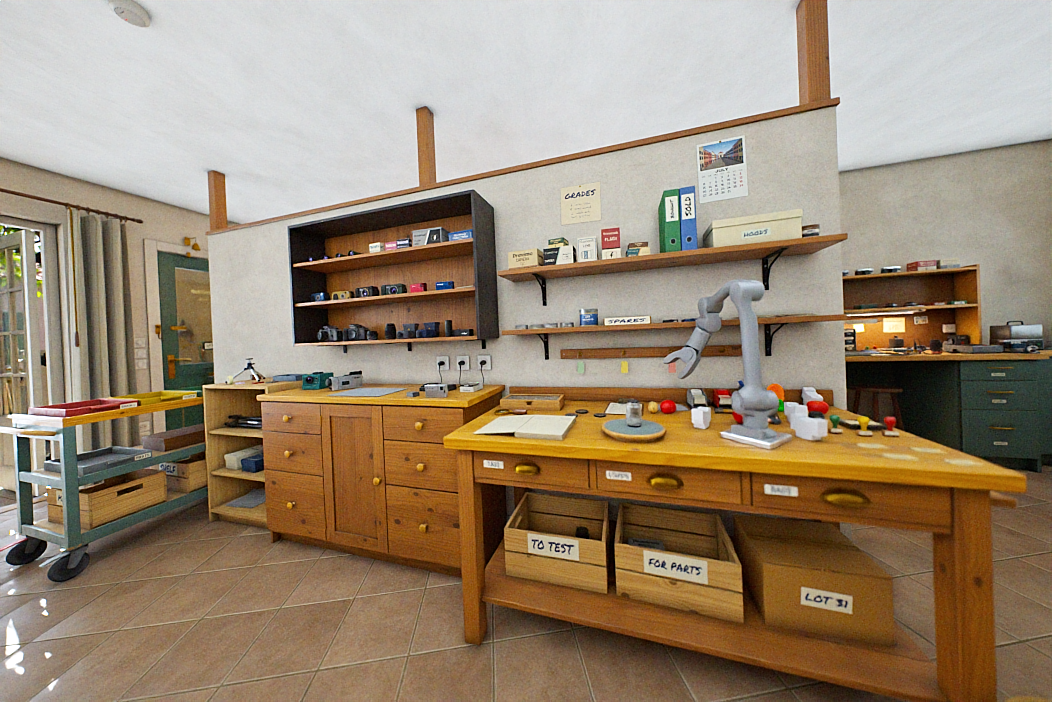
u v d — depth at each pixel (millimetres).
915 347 2508
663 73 1783
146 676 1096
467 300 1867
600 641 1153
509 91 1867
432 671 1073
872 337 2970
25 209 2372
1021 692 944
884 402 2965
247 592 1452
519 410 1415
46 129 2023
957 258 2676
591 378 1670
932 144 2624
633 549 1128
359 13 1389
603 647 1130
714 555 1300
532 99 1938
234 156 2391
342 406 1607
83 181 2633
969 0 1443
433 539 1458
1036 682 968
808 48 1374
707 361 1505
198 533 1932
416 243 1765
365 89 1808
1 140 2108
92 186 2677
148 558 1718
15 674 1121
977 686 753
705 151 1490
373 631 1230
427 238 1748
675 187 1533
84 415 1624
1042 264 2641
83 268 2526
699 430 1099
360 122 2078
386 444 1528
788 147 1394
